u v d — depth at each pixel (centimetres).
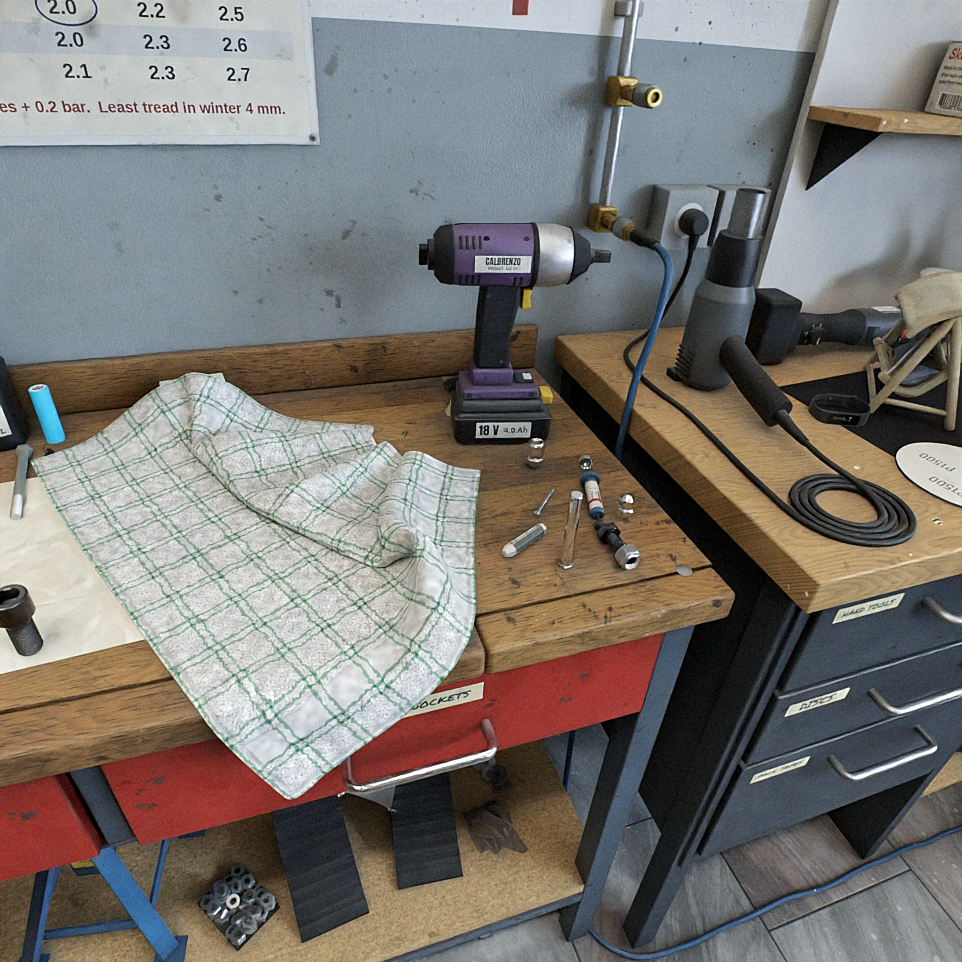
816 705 77.1
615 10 81.5
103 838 60.0
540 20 79.8
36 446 79.2
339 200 84.0
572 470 81.0
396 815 103.7
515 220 92.9
